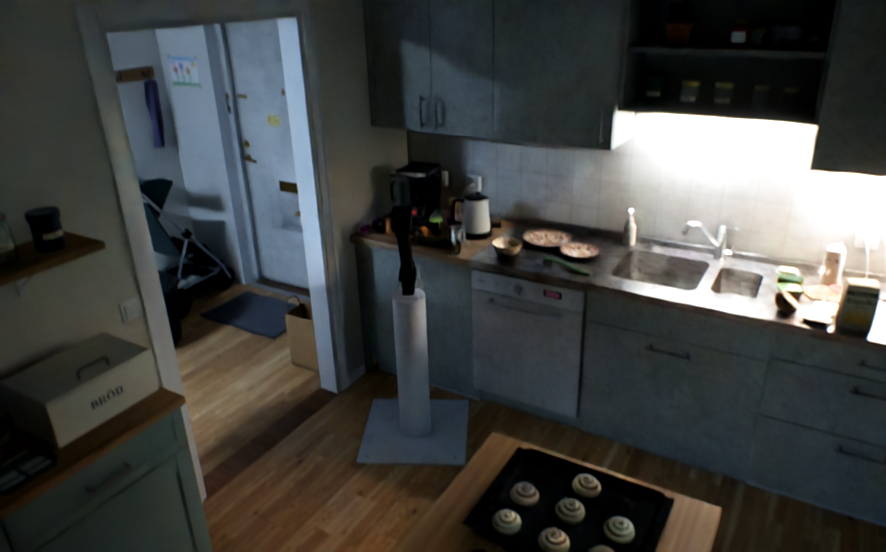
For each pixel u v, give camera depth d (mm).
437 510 1781
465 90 3282
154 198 4439
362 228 3631
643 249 3377
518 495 1777
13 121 2069
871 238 2884
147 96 4716
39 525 1920
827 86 2511
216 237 5234
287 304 4896
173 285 4242
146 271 2570
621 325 3054
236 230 5087
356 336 3900
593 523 1722
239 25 4508
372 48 3468
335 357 3759
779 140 2970
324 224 3445
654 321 2964
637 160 3325
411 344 3209
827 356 2642
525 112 3164
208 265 5416
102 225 2390
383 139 3775
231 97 4737
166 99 4920
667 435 3141
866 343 2515
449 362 3674
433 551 1654
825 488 2842
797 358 2704
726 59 2950
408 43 3348
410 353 3228
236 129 4830
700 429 3042
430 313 3615
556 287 3126
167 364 2738
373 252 3665
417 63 3363
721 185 3165
